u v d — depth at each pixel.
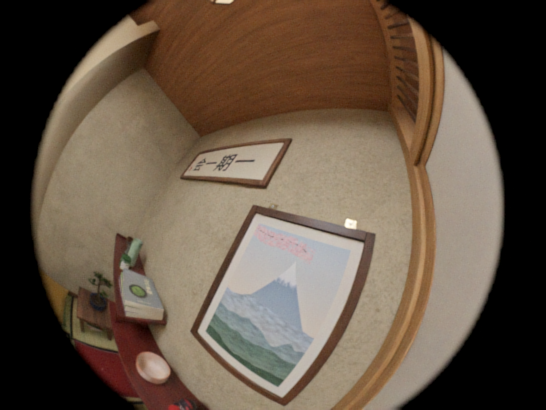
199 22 0.217
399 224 0.223
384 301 0.169
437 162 0.115
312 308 0.219
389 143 0.328
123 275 0.304
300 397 0.103
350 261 0.235
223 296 0.303
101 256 0.590
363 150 0.362
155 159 0.969
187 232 0.515
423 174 0.172
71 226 0.315
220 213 0.482
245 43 0.369
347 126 0.450
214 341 0.239
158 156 0.986
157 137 0.922
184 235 0.515
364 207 0.284
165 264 0.482
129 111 0.603
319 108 0.601
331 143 0.435
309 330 0.196
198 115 0.997
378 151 0.335
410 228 0.205
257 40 0.345
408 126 0.263
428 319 0.056
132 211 0.869
